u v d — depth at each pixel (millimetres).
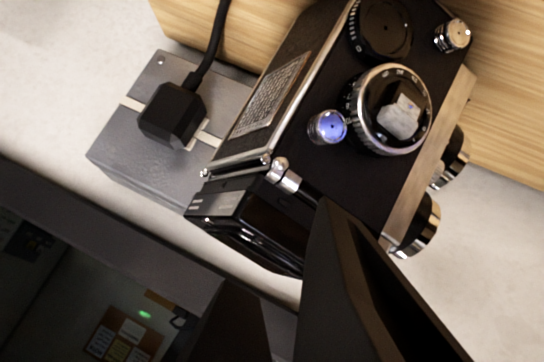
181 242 395
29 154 436
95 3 485
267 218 201
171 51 458
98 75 457
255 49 381
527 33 241
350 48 220
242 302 118
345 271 73
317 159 211
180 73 391
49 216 401
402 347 81
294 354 66
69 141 436
